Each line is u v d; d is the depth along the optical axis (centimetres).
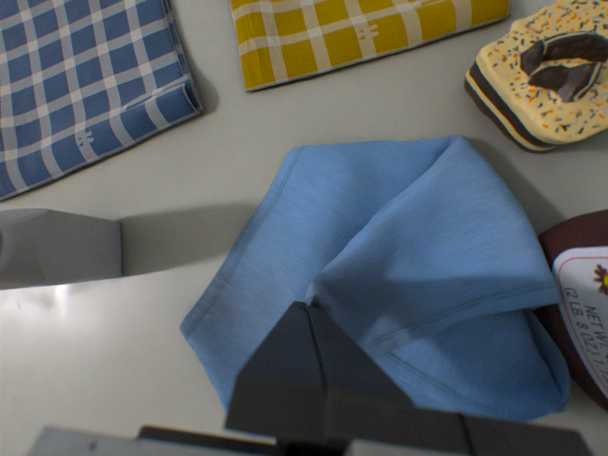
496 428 5.2
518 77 15.2
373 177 18.6
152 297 20.6
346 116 20.4
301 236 17.9
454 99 19.5
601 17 15.0
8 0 25.8
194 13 23.4
